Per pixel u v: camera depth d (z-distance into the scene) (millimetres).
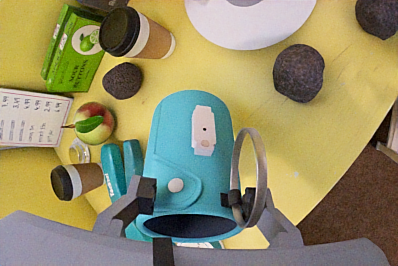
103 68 431
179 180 142
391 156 608
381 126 833
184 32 334
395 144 645
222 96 307
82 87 440
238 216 126
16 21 324
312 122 247
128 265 77
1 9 288
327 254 83
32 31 362
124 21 254
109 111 389
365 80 211
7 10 298
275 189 272
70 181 346
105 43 270
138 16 256
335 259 80
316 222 997
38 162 486
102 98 435
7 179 391
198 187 139
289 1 237
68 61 376
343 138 227
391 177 796
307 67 199
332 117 234
